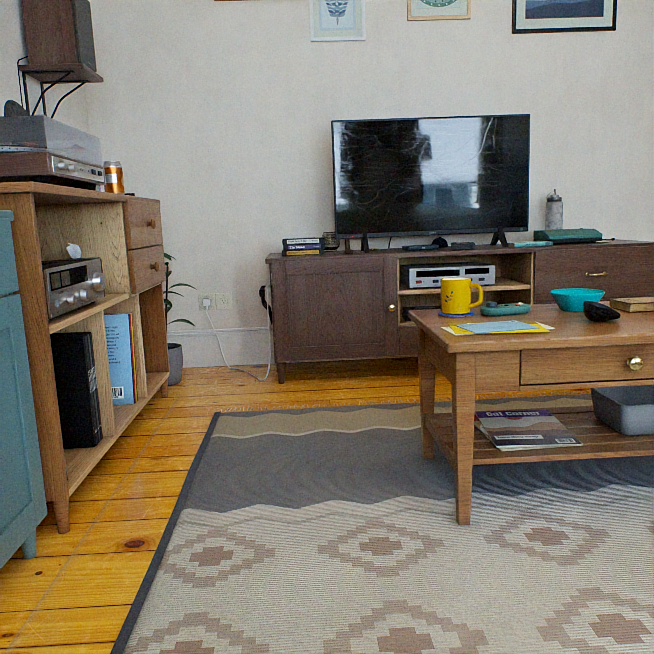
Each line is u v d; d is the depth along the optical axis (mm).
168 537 1456
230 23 2940
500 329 1448
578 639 1058
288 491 1681
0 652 1091
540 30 2991
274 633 1104
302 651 1055
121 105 2982
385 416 2275
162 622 1148
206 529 1489
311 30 2946
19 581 1310
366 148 2829
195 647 1076
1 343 1242
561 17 2990
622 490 1608
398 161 2845
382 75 3010
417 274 2873
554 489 1627
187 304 3160
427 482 1703
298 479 1756
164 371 2657
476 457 1485
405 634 1089
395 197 2872
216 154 3040
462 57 3012
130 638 1111
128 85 2968
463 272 2775
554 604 1154
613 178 3144
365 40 2979
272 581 1264
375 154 2835
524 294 2853
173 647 1078
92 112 2982
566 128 3091
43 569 1352
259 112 3015
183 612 1175
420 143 2835
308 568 1305
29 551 1393
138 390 2261
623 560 1290
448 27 2986
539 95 3058
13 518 1259
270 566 1319
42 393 1432
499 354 1391
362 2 2934
